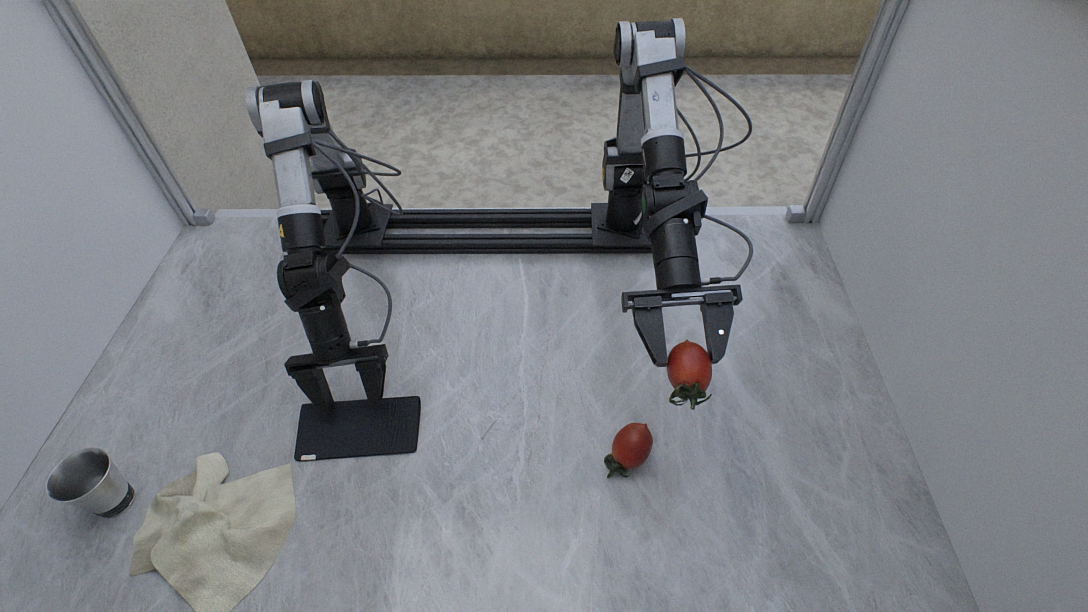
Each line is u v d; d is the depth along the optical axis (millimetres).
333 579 804
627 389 991
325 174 1097
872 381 987
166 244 1245
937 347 842
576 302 1121
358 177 1116
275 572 813
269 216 1320
